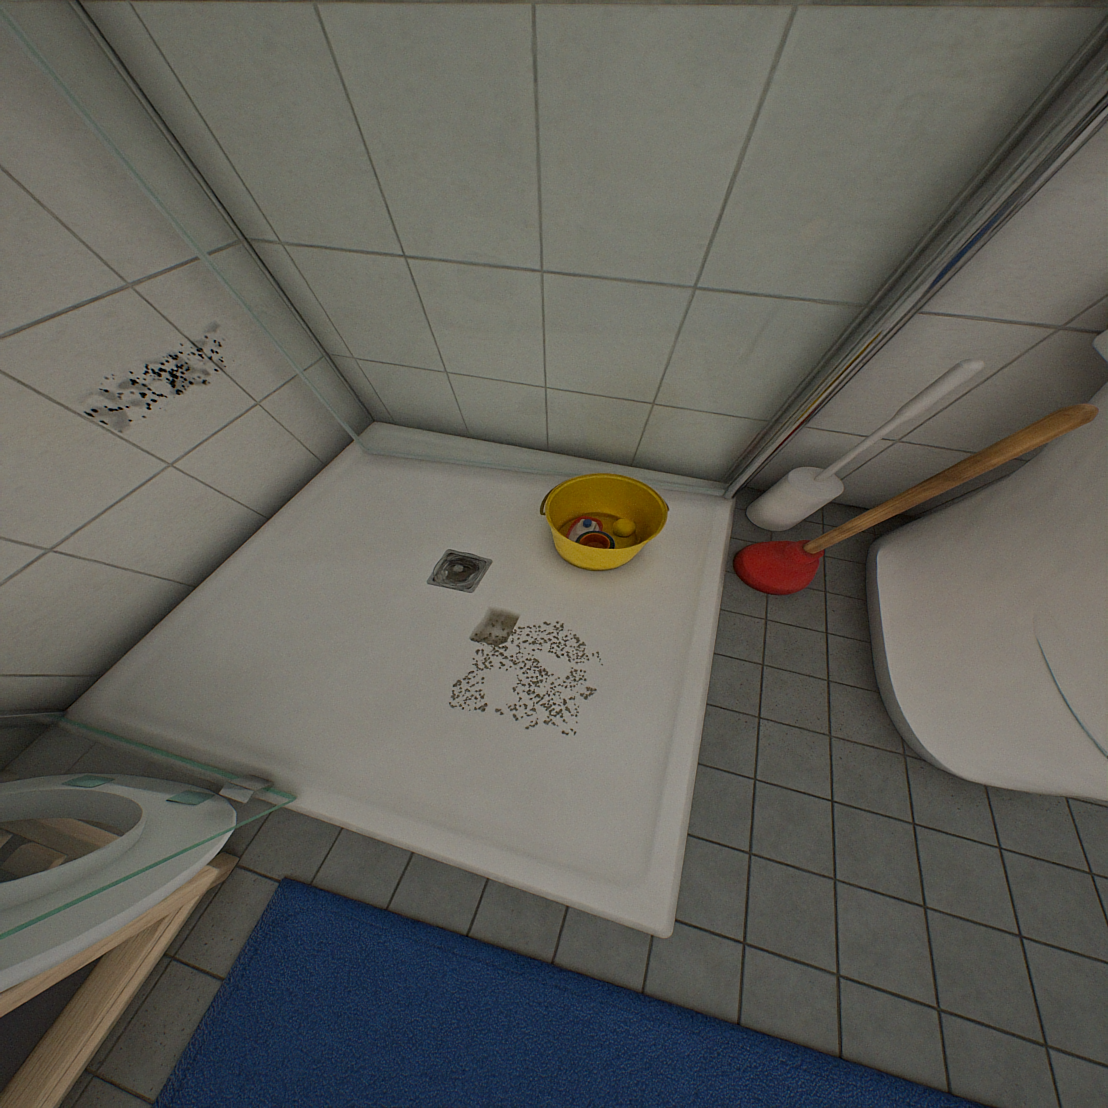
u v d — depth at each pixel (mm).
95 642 509
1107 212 297
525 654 549
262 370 588
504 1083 330
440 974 368
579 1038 345
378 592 606
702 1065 337
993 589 417
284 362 617
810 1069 336
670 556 649
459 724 494
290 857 422
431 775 460
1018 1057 344
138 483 491
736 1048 342
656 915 383
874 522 429
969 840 435
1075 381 419
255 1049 340
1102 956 381
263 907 398
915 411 421
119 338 427
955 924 394
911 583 536
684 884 410
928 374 452
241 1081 330
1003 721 380
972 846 431
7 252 340
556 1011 355
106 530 477
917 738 471
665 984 368
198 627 569
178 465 526
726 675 541
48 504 421
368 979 366
